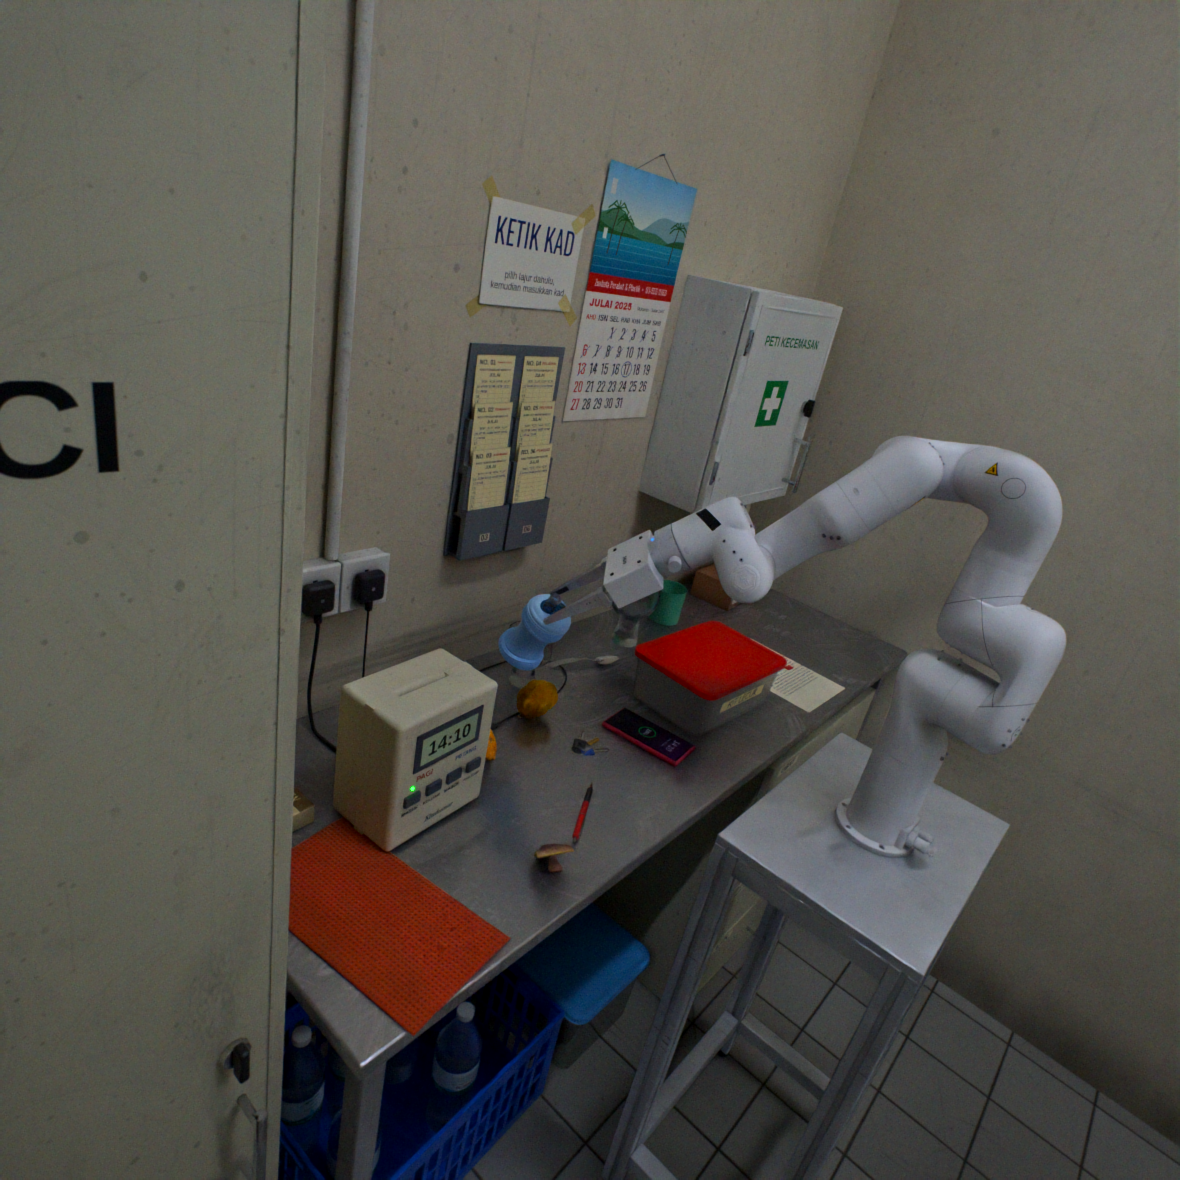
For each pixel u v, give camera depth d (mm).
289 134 430
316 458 1079
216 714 553
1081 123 1547
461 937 925
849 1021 1947
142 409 431
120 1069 624
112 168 376
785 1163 1603
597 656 1626
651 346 1546
